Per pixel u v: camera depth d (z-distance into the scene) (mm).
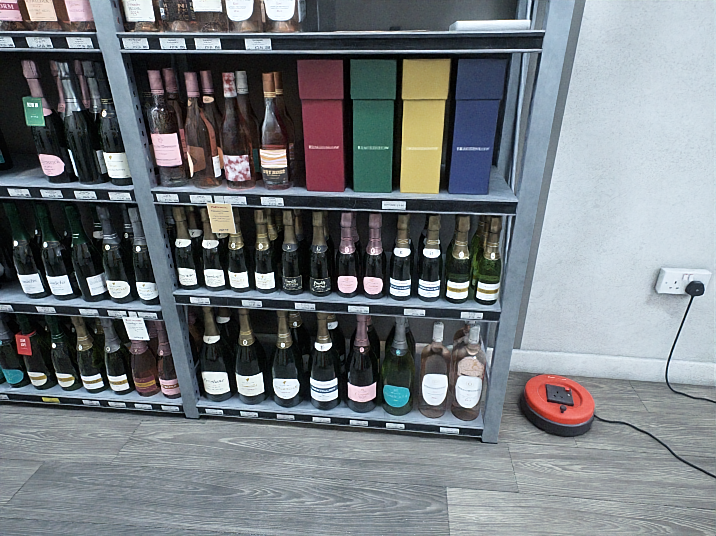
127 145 1223
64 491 1385
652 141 1454
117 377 1619
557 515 1305
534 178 1141
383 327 1871
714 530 1272
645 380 1823
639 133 1448
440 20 1373
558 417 1539
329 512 1312
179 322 1464
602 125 1449
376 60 1085
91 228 1821
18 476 1436
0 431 1603
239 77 1239
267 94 1164
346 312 1368
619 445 1531
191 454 1501
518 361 1852
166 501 1349
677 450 1515
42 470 1454
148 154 1253
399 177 1375
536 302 1744
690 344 1748
